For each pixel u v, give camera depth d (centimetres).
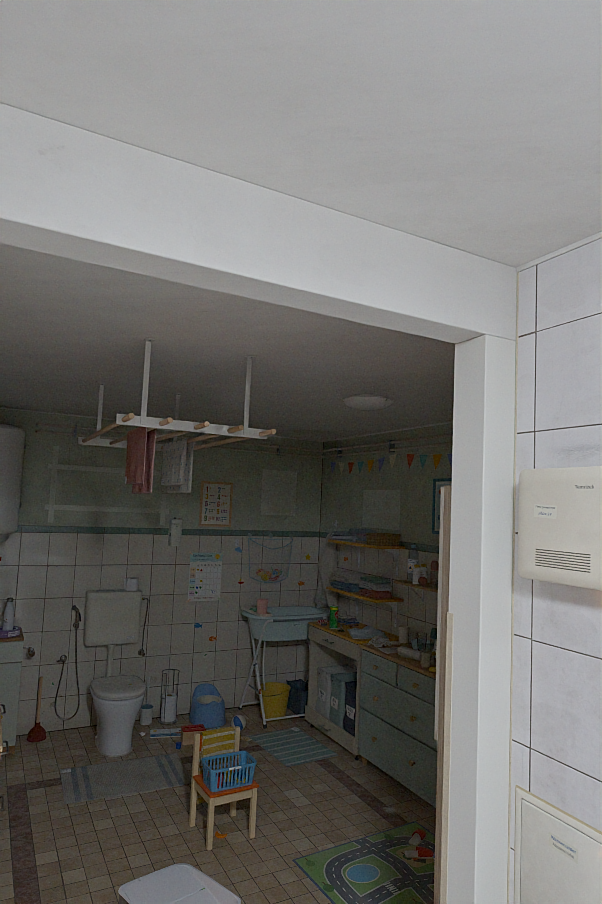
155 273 118.2
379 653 403.9
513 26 78.3
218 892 219.8
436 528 424.7
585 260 136.5
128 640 469.1
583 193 117.8
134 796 360.2
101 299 193.9
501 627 145.6
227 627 523.9
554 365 141.8
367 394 334.5
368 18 78.1
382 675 399.9
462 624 147.7
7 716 409.2
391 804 364.4
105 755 414.9
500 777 143.1
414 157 108.3
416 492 448.5
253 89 92.4
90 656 468.9
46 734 447.2
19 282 181.6
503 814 143.0
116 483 484.8
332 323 208.4
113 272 170.2
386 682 397.8
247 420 260.7
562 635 134.3
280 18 78.7
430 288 140.1
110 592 464.6
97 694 414.8
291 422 462.4
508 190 117.9
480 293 147.8
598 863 122.1
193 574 511.4
